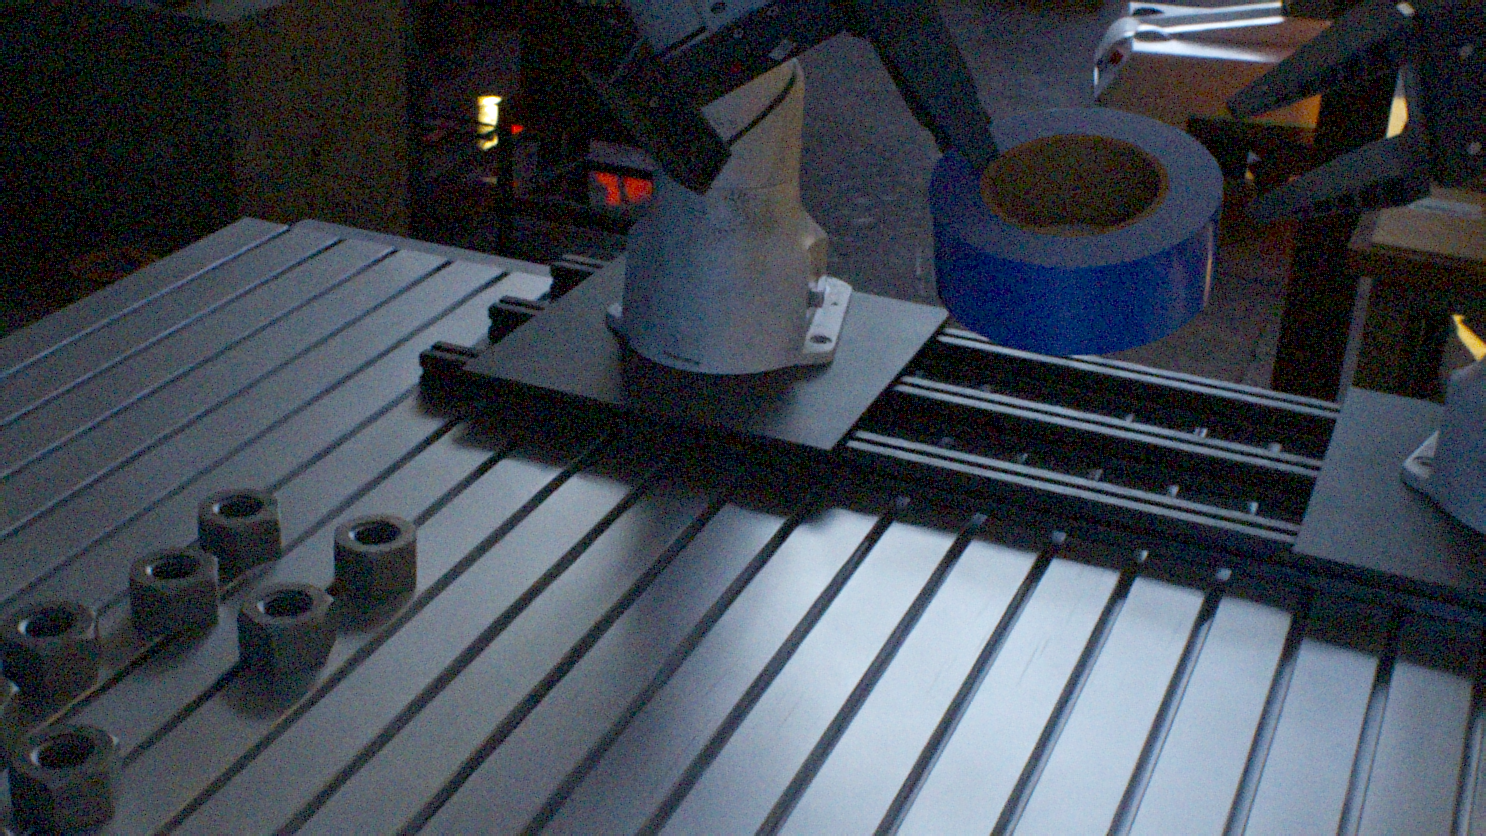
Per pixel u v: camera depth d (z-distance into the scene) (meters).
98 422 1.476
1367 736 1.194
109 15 2.622
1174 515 1.348
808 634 1.247
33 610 1.170
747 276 1.493
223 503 1.304
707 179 1.093
